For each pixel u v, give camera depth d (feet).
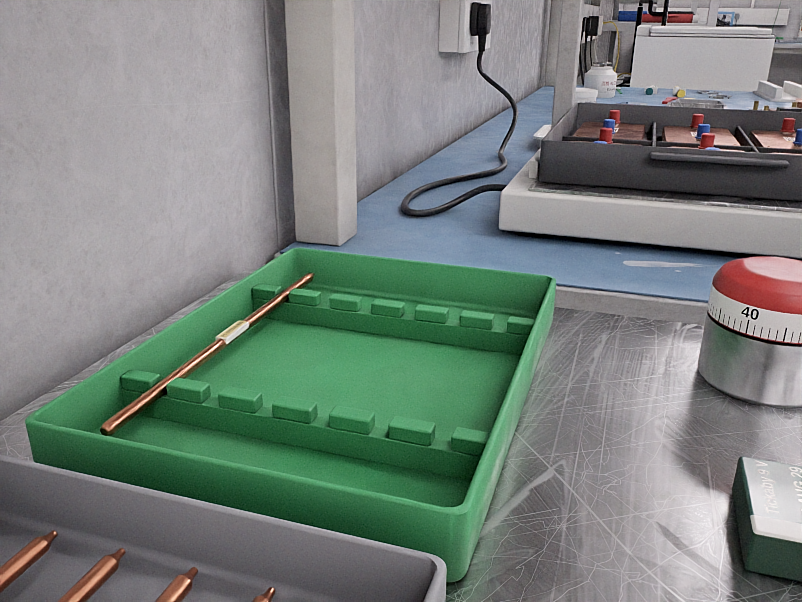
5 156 1.082
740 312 1.125
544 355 1.317
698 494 0.938
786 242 1.783
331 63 1.744
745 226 1.799
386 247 1.915
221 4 1.569
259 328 1.385
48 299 1.199
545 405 1.148
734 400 1.169
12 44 1.070
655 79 6.412
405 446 0.951
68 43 1.172
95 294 1.305
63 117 1.181
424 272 1.501
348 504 0.785
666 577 0.799
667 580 0.795
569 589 0.781
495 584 0.787
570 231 1.940
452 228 2.091
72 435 0.882
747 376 1.143
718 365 1.181
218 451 0.996
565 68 2.783
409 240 1.976
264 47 1.766
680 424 1.099
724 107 4.104
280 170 1.925
